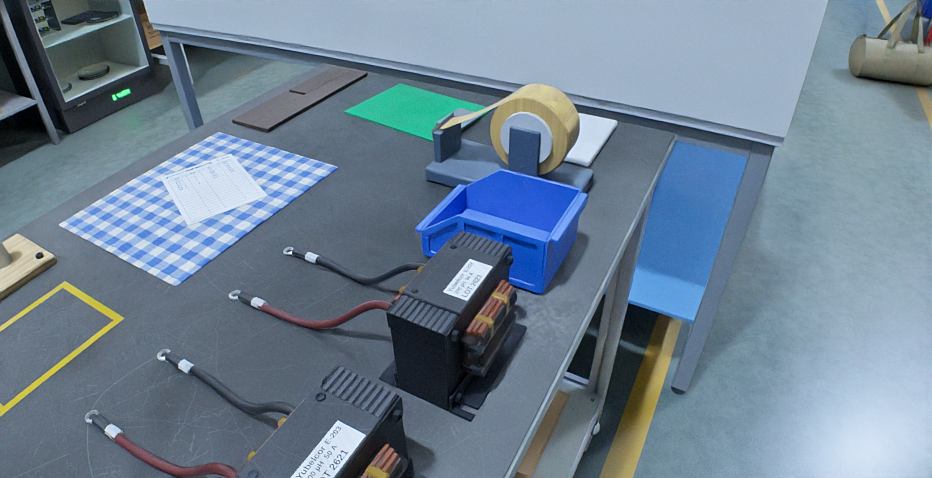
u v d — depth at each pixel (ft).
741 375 4.782
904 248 6.133
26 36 7.963
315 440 1.098
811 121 8.822
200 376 1.603
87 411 1.523
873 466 3.994
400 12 3.844
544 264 1.794
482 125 2.945
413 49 3.965
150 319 1.826
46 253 2.062
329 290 1.931
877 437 4.196
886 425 4.278
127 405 1.545
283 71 10.910
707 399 4.596
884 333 5.095
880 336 5.067
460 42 3.747
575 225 2.030
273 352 1.708
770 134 3.085
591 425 3.888
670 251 4.993
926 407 4.383
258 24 4.575
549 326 1.777
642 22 3.099
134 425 1.491
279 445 1.088
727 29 2.895
